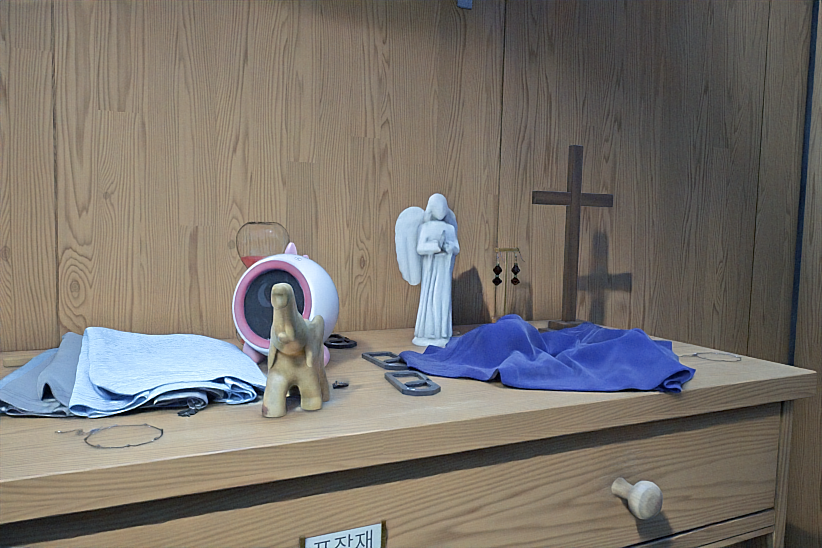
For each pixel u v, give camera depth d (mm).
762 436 745
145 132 815
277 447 475
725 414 714
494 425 559
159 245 832
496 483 584
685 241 1250
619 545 659
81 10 773
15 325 769
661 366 662
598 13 1114
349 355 780
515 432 569
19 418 516
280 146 891
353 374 687
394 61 955
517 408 577
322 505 512
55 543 430
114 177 803
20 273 767
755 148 1317
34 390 548
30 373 577
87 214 793
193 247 851
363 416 543
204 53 838
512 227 1070
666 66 1192
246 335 690
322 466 492
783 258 1383
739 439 728
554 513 617
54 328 787
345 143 932
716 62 1248
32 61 755
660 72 1187
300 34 891
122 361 593
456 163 1014
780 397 729
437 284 849
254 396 573
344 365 727
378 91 948
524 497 600
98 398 539
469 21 1005
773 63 1320
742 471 735
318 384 557
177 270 845
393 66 955
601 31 1119
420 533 553
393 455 518
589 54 1112
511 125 1054
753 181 1322
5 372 659
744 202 1315
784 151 1357
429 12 973
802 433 1394
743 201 1314
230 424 514
